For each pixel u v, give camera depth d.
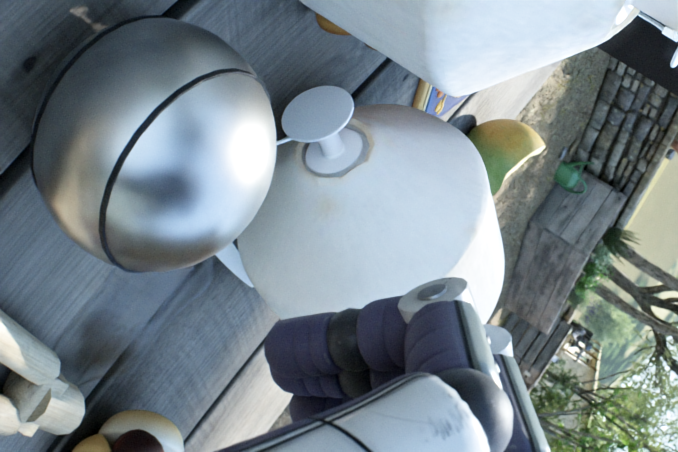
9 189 0.194
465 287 0.135
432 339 0.116
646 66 0.398
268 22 0.278
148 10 0.212
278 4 0.277
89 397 0.300
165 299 0.319
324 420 0.092
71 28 0.185
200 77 0.176
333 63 0.346
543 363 9.778
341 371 0.142
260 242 0.293
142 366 0.327
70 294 0.247
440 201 0.298
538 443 0.119
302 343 0.138
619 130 6.328
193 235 0.181
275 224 0.288
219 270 0.353
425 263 0.290
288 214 0.285
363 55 0.370
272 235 0.289
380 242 0.284
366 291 0.282
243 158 0.186
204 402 0.420
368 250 0.282
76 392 0.254
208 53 0.182
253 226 0.298
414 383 0.098
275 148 0.207
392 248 0.285
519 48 0.212
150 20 0.182
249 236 0.299
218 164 0.178
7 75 0.170
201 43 0.183
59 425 0.241
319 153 0.289
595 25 0.214
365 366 0.139
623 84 5.804
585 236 6.644
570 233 6.633
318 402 0.163
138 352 0.317
